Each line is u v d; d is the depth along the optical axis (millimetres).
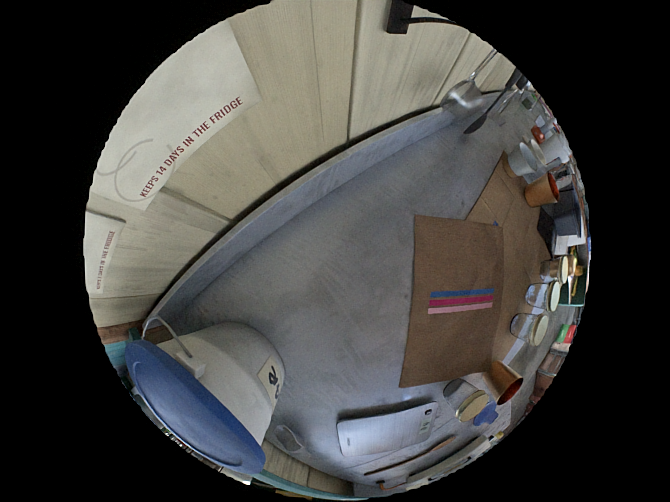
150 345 104
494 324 303
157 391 90
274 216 271
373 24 70
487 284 312
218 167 146
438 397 294
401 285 318
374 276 319
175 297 239
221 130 112
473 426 274
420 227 326
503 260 316
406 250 324
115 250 91
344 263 321
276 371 257
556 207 320
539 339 200
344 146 264
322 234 325
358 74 133
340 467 267
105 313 99
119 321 150
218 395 120
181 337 180
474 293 311
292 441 270
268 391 201
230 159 148
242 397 146
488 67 155
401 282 319
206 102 76
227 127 114
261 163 186
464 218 330
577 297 581
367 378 302
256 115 123
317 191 292
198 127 88
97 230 53
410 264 321
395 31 75
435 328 309
